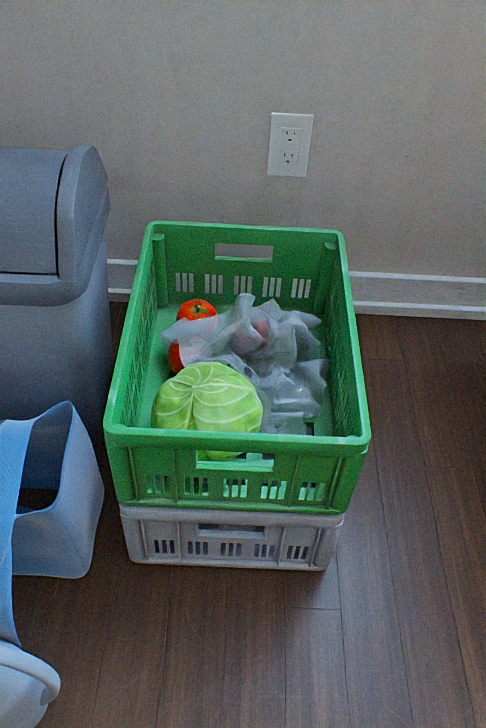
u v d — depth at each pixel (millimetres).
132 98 1025
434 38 946
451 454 1101
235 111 1037
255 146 1083
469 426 1145
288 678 844
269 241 964
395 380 1212
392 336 1292
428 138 1065
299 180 1130
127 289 1314
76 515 826
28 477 1013
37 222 746
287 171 1110
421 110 1029
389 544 981
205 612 897
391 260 1259
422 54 963
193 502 796
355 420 742
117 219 1202
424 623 901
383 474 1067
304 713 816
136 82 1005
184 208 1180
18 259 758
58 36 956
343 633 887
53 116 1051
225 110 1036
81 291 792
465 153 1083
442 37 944
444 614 912
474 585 943
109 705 812
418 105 1023
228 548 900
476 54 961
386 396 1184
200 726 801
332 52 964
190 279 1290
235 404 771
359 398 734
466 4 910
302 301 1054
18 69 995
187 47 964
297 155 1086
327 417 913
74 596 904
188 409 766
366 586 934
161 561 921
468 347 1281
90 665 843
